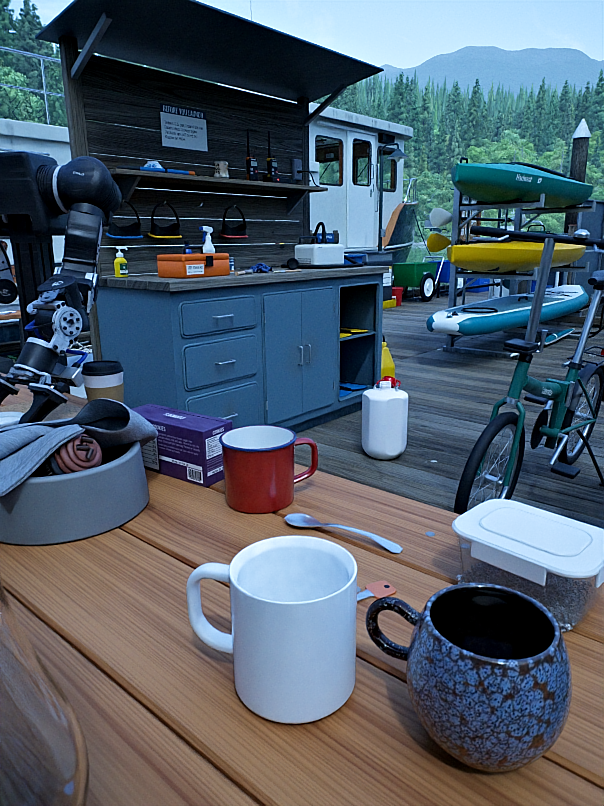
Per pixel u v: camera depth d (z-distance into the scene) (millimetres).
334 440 3241
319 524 635
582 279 9236
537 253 5155
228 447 658
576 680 415
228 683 417
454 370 4925
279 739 369
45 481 596
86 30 2578
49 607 506
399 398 2841
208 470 746
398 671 427
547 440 2512
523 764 325
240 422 2929
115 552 595
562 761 353
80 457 616
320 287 3235
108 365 945
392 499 708
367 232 10601
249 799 330
